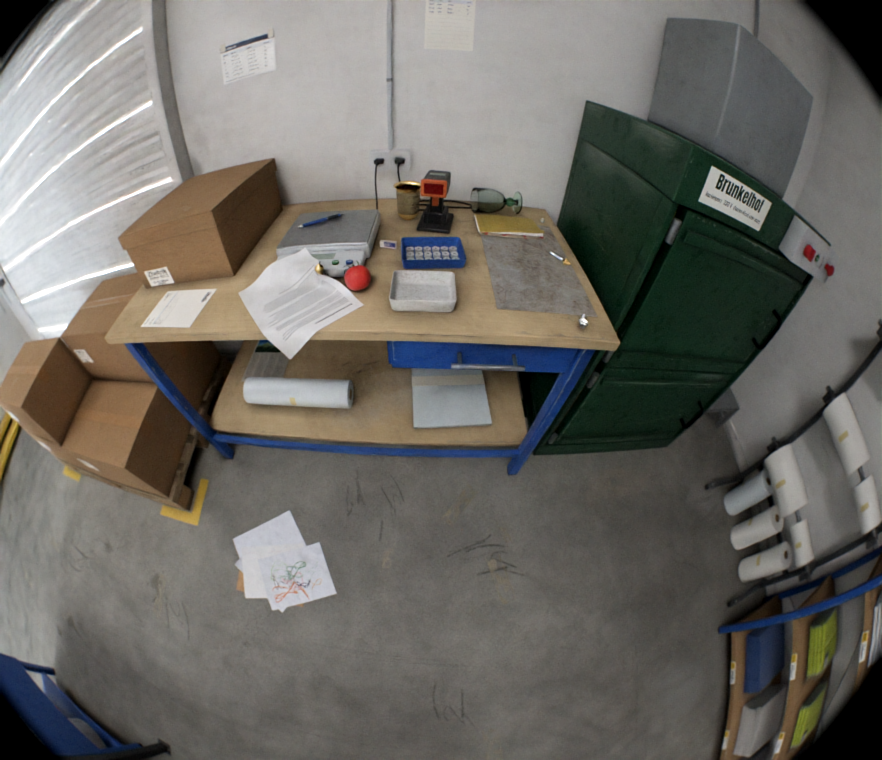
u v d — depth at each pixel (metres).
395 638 0.927
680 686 0.656
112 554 0.918
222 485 1.241
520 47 0.632
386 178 1.031
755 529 0.906
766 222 0.443
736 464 1.318
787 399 0.985
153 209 0.690
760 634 0.558
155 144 0.732
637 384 0.956
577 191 0.919
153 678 0.608
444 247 0.830
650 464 1.358
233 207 0.703
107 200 0.843
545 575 1.075
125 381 1.056
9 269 0.849
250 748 0.530
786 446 0.815
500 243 0.882
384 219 0.959
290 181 1.013
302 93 0.753
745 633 0.646
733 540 1.035
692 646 0.770
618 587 1.014
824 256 0.386
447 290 0.729
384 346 1.476
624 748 0.522
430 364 0.772
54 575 0.698
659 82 0.546
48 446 0.868
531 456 1.398
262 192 0.856
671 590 0.966
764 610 0.680
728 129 0.400
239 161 0.916
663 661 0.763
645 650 0.817
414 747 0.640
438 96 0.792
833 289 0.620
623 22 0.469
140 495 1.121
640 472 1.335
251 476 1.283
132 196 0.871
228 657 0.786
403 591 1.042
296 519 1.187
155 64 0.456
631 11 0.422
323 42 0.615
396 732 0.682
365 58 0.678
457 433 1.218
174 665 0.690
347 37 0.611
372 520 1.209
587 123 0.760
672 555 1.066
